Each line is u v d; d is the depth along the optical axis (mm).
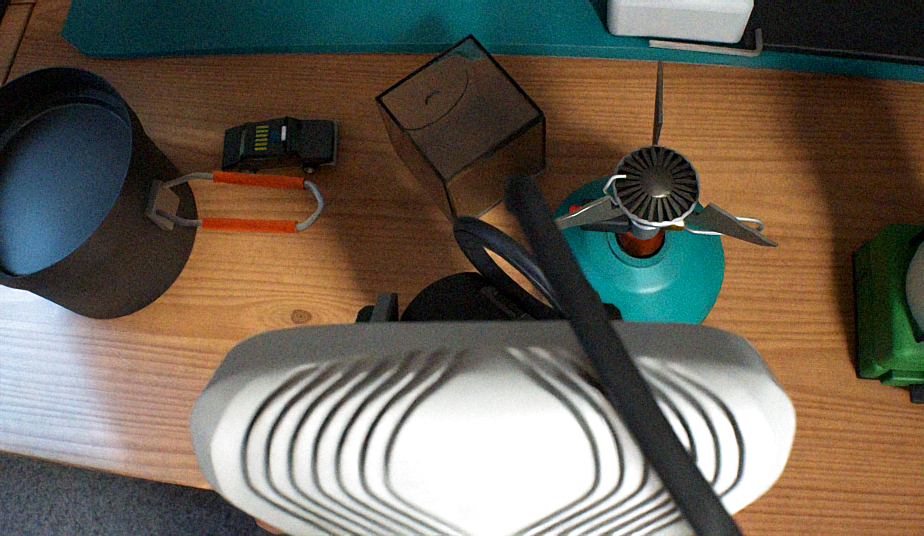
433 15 583
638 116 549
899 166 516
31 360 541
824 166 522
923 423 459
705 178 529
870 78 540
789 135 532
